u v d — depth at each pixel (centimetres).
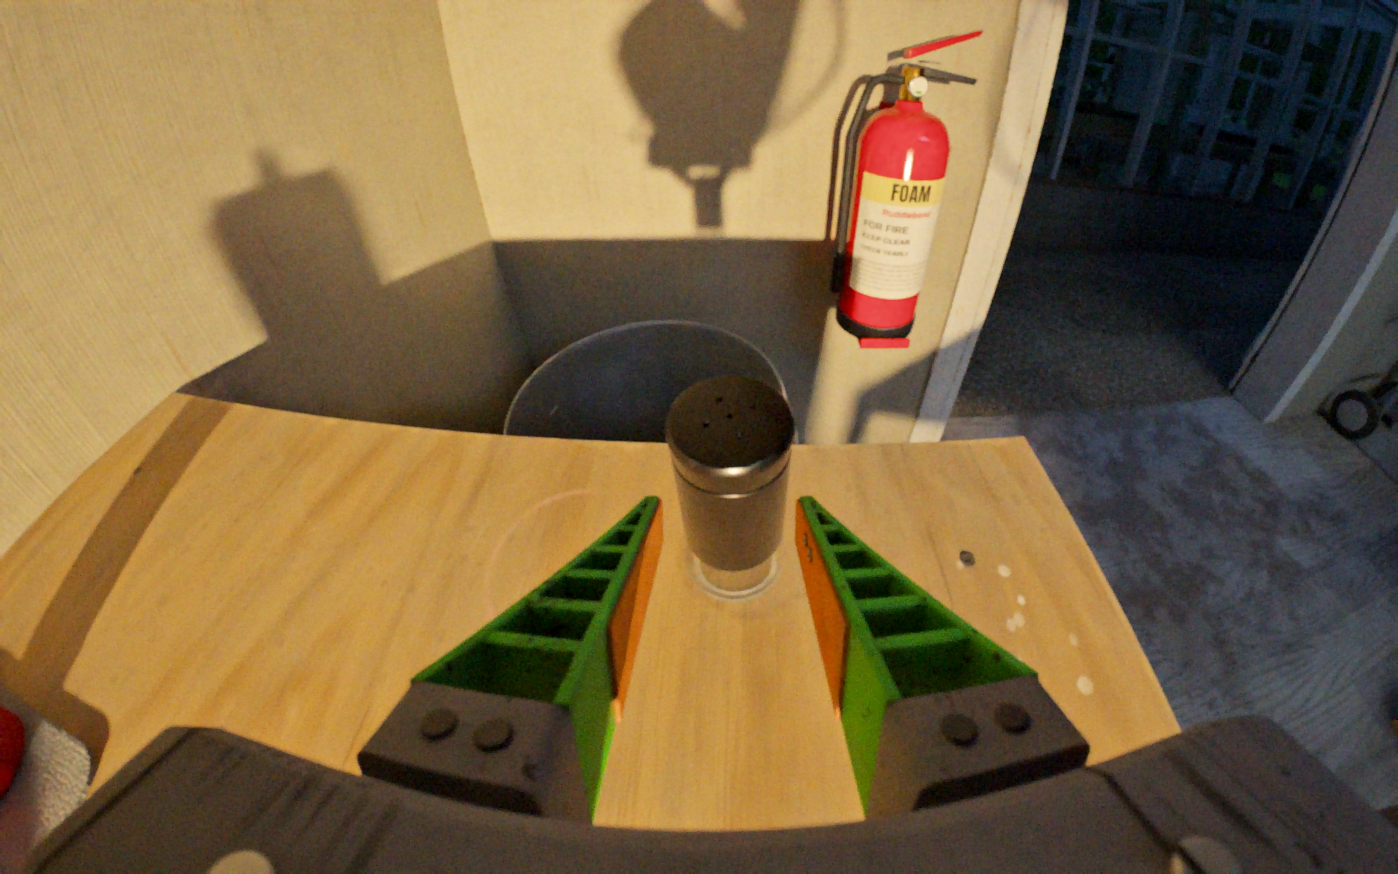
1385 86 71.4
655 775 12.0
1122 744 11.4
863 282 70.9
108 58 17.8
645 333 83.6
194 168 27.3
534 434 68.1
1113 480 107.6
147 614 11.8
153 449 20.2
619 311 92.2
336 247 45.9
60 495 14.7
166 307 25.4
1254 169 222.4
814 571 9.0
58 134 15.1
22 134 12.5
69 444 16.2
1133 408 131.9
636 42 65.0
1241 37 180.4
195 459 20.5
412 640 14.9
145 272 23.4
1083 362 154.8
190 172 27.0
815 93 69.5
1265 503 92.6
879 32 64.2
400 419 57.0
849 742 5.8
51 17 12.6
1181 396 135.4
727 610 17.5
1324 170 224.5
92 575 11.9
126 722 7.6
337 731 11.1
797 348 97.6
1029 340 167.9
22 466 12.4
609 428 88.4
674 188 78.1
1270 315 184.5
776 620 17.2
